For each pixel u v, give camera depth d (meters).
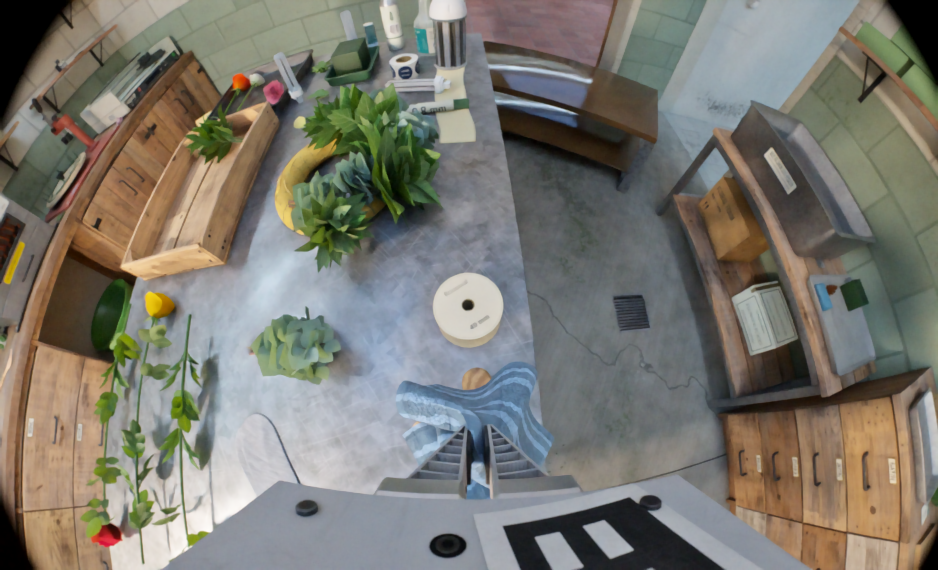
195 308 0.413
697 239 1.266
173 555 0.261
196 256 0.397
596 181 1.641
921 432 0.247
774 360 1.046
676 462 1.108
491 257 0.438
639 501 0.062
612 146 1.540
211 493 0.310
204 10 0.875
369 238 0.452
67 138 0.641
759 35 1.110
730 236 1.120
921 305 0.387
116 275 1.089
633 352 1.290
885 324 0.546
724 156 0.957
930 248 0.333
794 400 0.856
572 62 1.440
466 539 0.055
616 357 1.283
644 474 1.099
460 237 0.450
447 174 0.496
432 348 0.392
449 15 0.488
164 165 1.110
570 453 1.146
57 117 0.480
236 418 0.353
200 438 0.338
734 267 1.216
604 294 1.389
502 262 0.435
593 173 1.664
